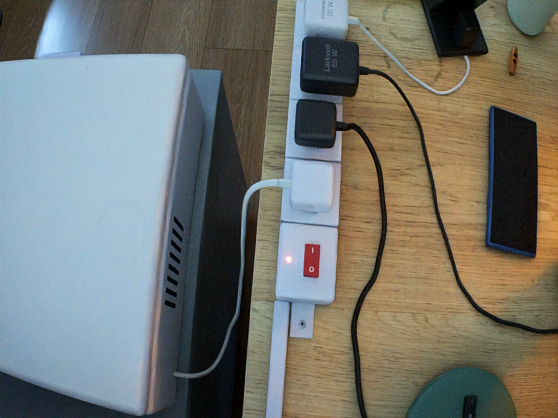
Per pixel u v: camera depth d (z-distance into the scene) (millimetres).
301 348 435
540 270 447
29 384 553
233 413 1107
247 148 1278
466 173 476
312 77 430
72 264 446
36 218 458
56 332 428
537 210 456
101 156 475
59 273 443
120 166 471
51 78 502
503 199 458
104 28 1394
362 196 471
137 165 471
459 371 409
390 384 424
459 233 460
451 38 506
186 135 540
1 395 547
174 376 538
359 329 438
